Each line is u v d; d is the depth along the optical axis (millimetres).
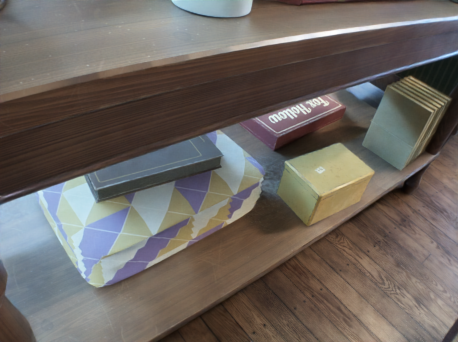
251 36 313
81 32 271
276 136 1114
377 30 411
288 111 1230
